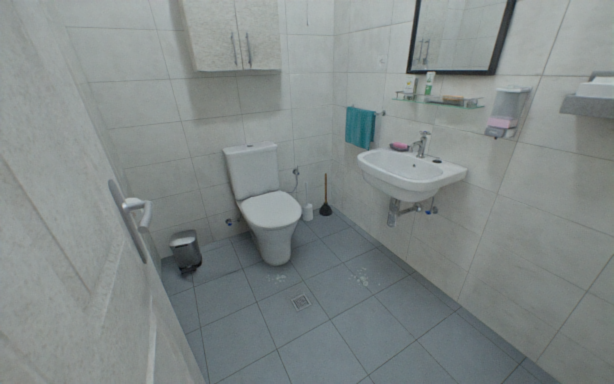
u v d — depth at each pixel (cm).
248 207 167.8
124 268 49.7
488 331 133.5
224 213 202.3
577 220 92.8
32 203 28.7
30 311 24.0
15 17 35.2
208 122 169.1
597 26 77.4
